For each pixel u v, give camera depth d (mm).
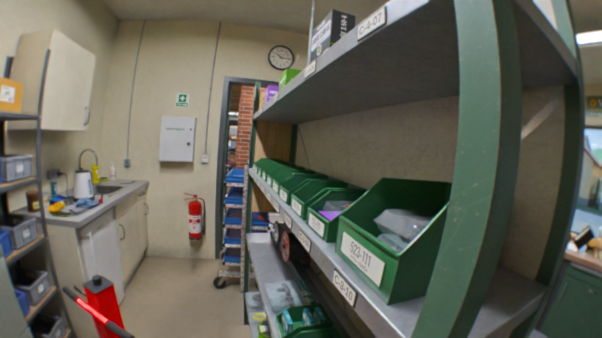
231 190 2485
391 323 207
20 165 750
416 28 220
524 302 205
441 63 298
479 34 120
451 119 462
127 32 2093
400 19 210
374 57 331
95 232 1285
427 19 196
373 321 233
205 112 2496
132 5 1777
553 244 233
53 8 962
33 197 978
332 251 384
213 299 1969
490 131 122
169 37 2245
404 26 222
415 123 577
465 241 138
